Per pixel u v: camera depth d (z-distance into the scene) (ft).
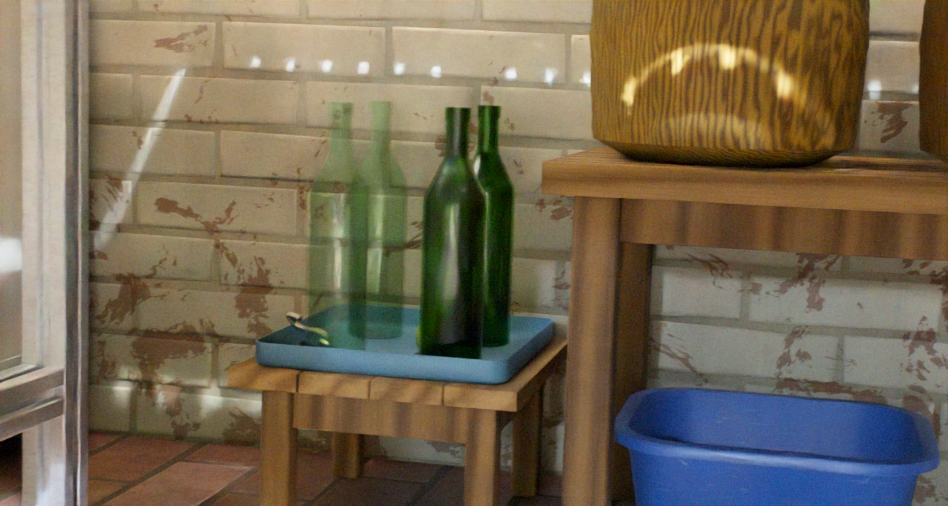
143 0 6.901
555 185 5.125
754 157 5.119
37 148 5.003
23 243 5.050
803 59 5.023
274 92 6.807
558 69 6.500
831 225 5.056
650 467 5.433
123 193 7.034
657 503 5.455
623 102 5.218
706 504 5.374
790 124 5.053
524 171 6.587
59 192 4.996
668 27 5.046
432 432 5.525
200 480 6.447
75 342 5.153
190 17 6.870
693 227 5.161
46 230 5.064
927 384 6.294
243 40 6.814
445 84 6.632
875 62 6.204
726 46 4.986
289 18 6.763
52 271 5.034
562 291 6.611
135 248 7.045
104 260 7.087
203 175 6.932
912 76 6.177
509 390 5.324
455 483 6.537
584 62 6.475
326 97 6.757
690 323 6.498
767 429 6.182
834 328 6.362
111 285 7.099
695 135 5.064
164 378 7.080
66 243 5.021
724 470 5.327
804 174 4.934
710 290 6.452
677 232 5.176
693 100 5.047
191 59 6.883
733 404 6.215
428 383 5.395
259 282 6.920
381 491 6.362
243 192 6.897
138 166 6.998
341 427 5.604
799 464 5.199
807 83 5.054
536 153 6.567
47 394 5.034
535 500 6.316
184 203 6.967
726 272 6.430
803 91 5.053
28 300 5.068
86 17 5.062
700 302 6.467
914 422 5.824
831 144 5.172
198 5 6.846
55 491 5.119
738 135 5.040
